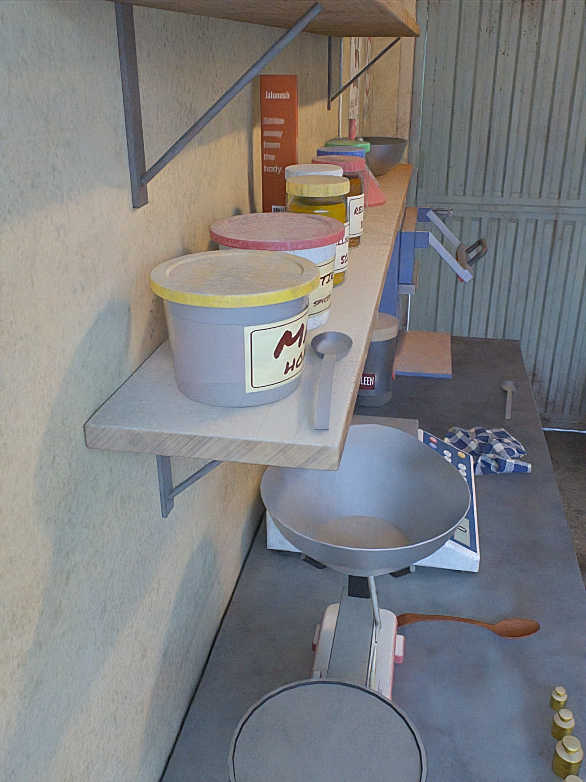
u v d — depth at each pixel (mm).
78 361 548
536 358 3222
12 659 483
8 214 442
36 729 523
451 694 909
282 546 1148
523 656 966
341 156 1043
